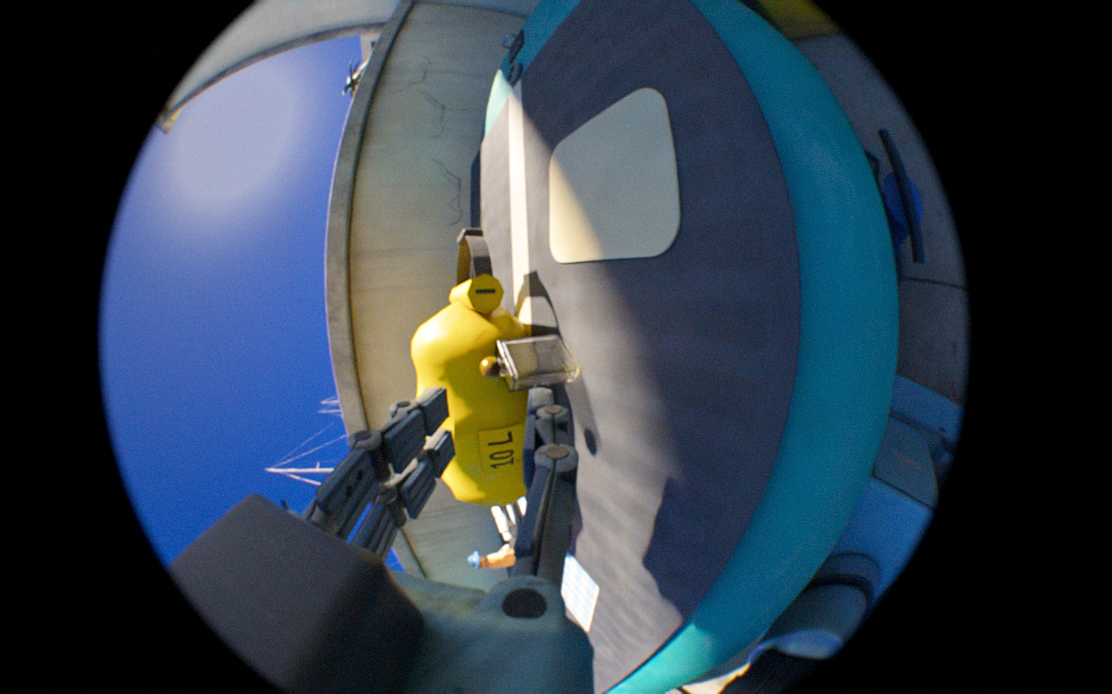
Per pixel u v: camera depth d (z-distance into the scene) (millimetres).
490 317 281
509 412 273
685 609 113
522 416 281
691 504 132
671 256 141
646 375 170
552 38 192
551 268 274
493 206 434
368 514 77
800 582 56
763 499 96
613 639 188
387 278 647
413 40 503
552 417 111
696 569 116
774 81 54
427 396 133
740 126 78
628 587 179
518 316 371
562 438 102
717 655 76
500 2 532
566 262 247
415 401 128
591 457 236
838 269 64
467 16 549
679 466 144
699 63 78
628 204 162
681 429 144
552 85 217
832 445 67
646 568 161
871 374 53
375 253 623
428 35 519
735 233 101
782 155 71
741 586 89
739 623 77
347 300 585
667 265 145
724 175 97
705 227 116
